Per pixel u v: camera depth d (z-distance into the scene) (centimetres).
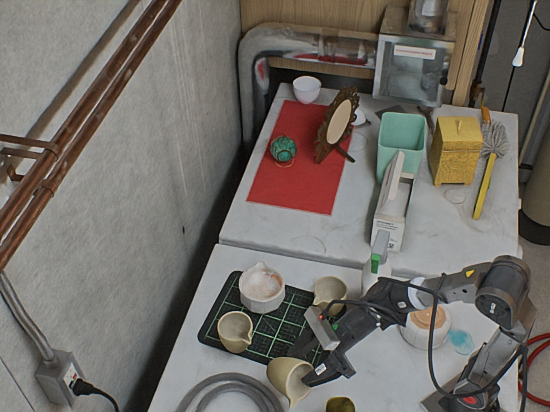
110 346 146.3
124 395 160.1
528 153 304.0
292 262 163.4
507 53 270.3
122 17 124.9
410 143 184.4
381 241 131.3
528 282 106.4
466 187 179.4
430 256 163.5
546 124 290.2
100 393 119.8
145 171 149.0
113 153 131.1
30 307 109.9
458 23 185.9
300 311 153.1
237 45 205.1
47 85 103.5
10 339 105.5
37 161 89.2
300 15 196.8
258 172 185.4
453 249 164.8
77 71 111.9
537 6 252.9
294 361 124.7
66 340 124.8
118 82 114.5
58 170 99.7
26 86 98.0
